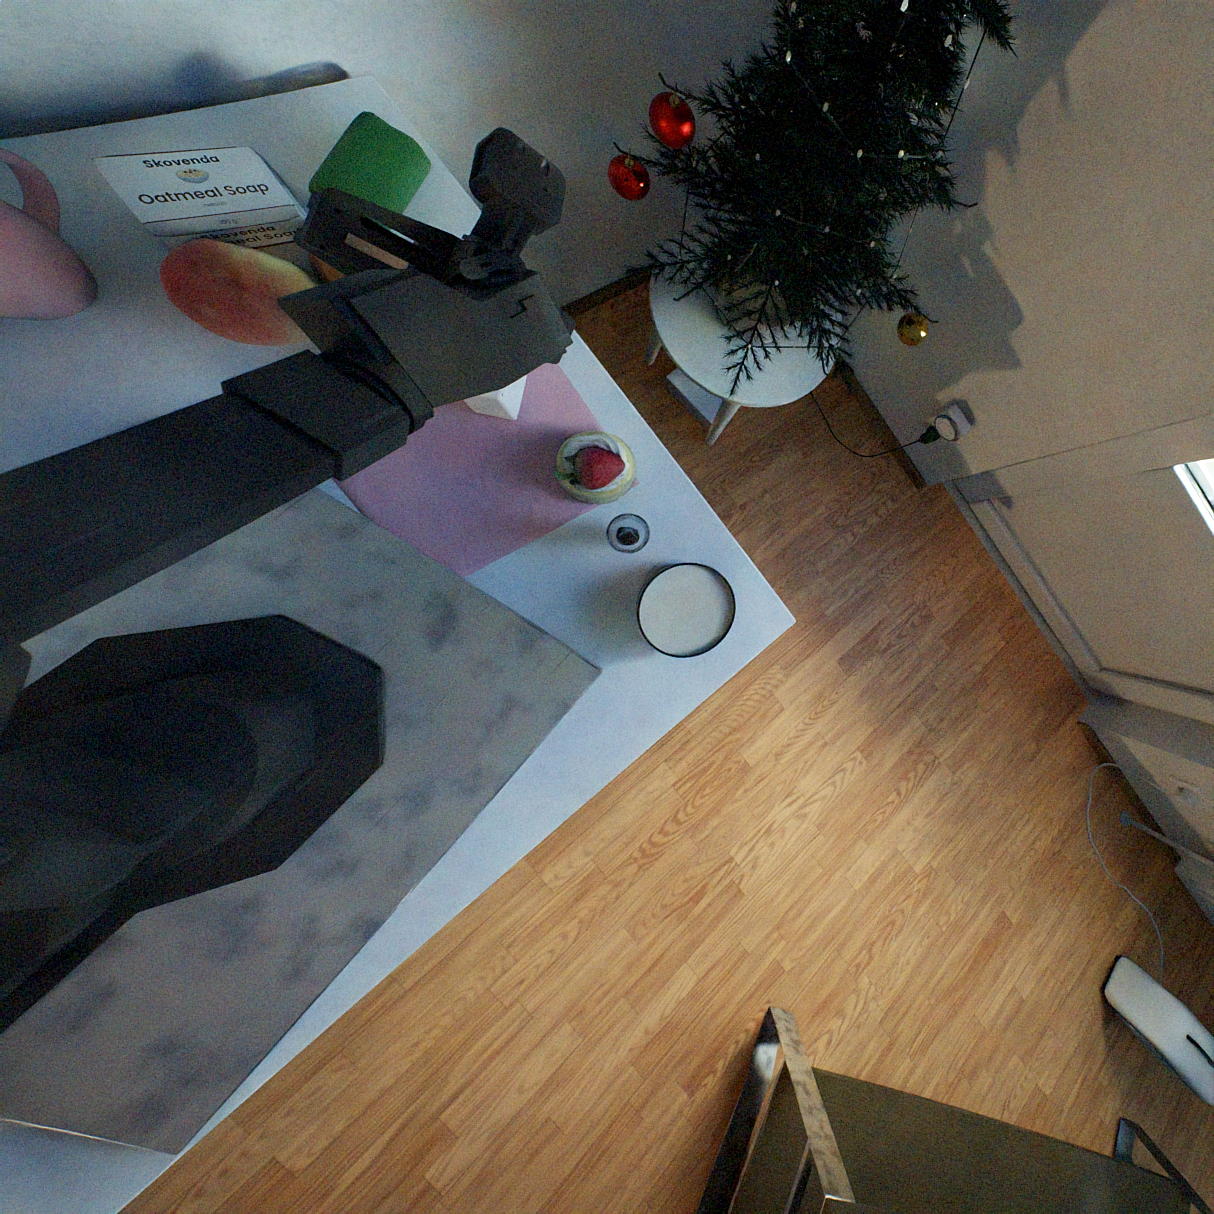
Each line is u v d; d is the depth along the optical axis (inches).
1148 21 25.38
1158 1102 70.01
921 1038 59.56
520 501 23.82
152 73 20.97
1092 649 67.79
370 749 20.73
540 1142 47.16
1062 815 68.67
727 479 56.38
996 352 42.97
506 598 23.37
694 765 53.07
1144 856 72.85
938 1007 60.53
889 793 60.35
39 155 20.15
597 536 24.82
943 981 60.98
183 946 19.27
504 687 22.57
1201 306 30.22
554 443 24.48
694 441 55.44
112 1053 18.77
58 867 13.70
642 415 53.79
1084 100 28.74
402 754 21.31
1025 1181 55.61
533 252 40.76
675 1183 50.44
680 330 39.55
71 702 18.55
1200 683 56.86
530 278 13.87
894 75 20.92
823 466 60.50
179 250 18.82
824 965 56.32
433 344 11.87
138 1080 18.92
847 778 58.68
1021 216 34.77
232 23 20.85
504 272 13.97
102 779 15.94
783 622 27.69
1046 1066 64.81
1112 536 53.16
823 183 23.46
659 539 25.78
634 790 51.01
